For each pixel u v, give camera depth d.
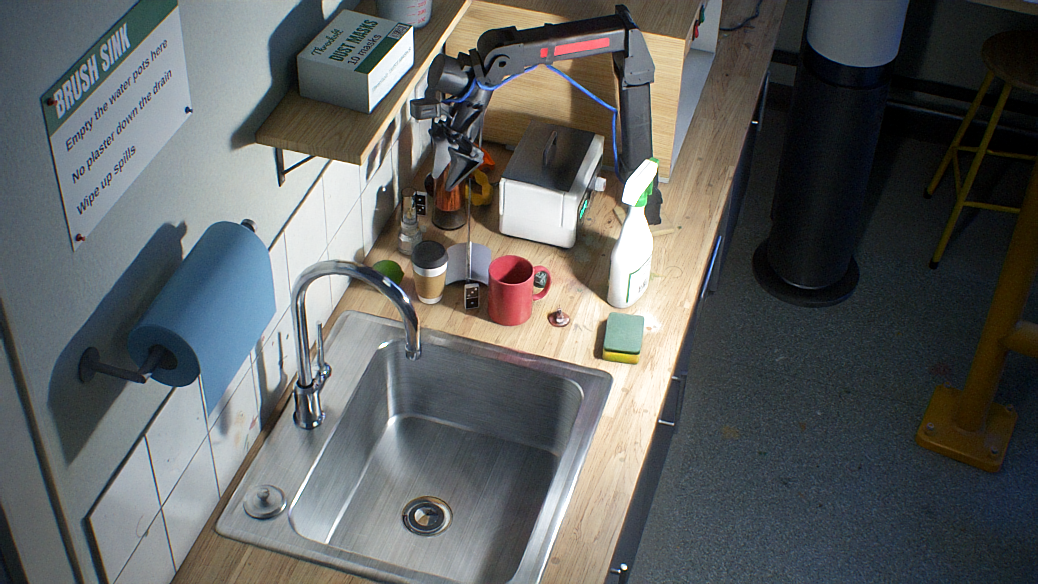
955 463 3.476
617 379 2.390
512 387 2.435
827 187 3.692
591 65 2.698
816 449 3.500
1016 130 4.203
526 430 2.484
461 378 2.459
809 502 3.366
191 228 1.873
